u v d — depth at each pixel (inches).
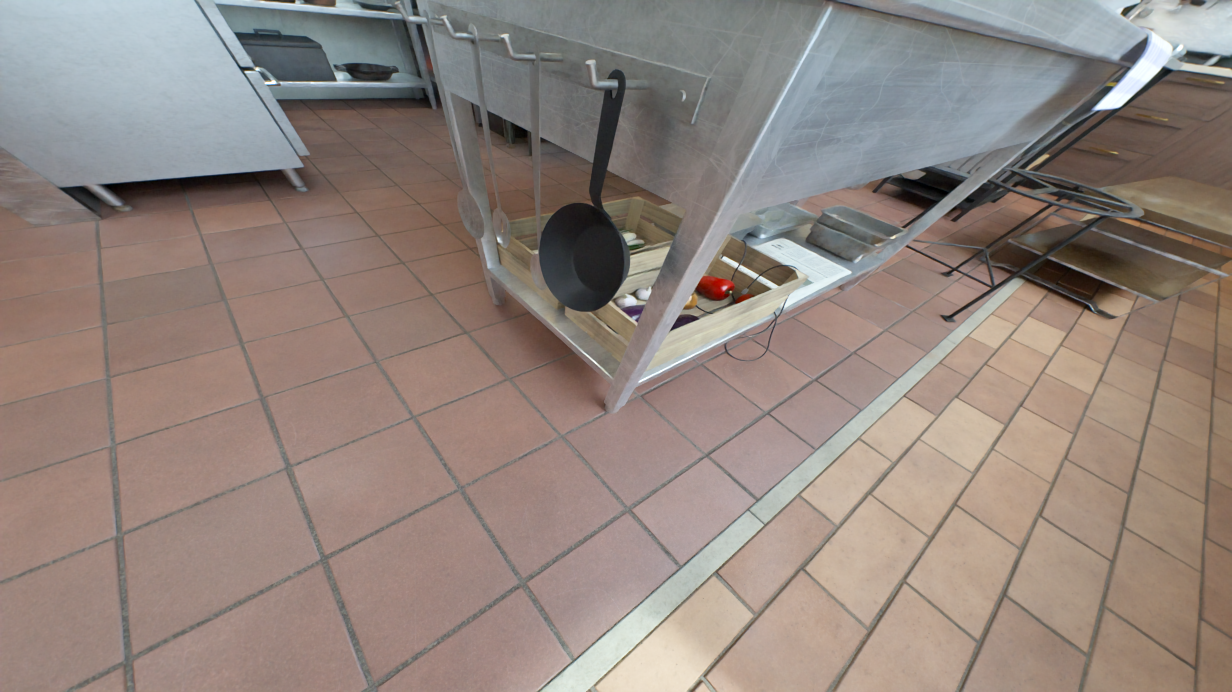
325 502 26.25
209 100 43.75
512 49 12.48
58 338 33.49
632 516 28.12
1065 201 106.12
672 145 12.38
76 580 21.66
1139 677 24.37
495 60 17.01
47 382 30.33
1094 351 51.78
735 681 21.84
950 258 68.60
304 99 92.21
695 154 11.91
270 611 21.67
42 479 25.22
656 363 29.08
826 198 84.41
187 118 44.00
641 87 11.54
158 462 26.88
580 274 20.23
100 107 39.85
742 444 33.83
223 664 19.89
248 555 23.50
